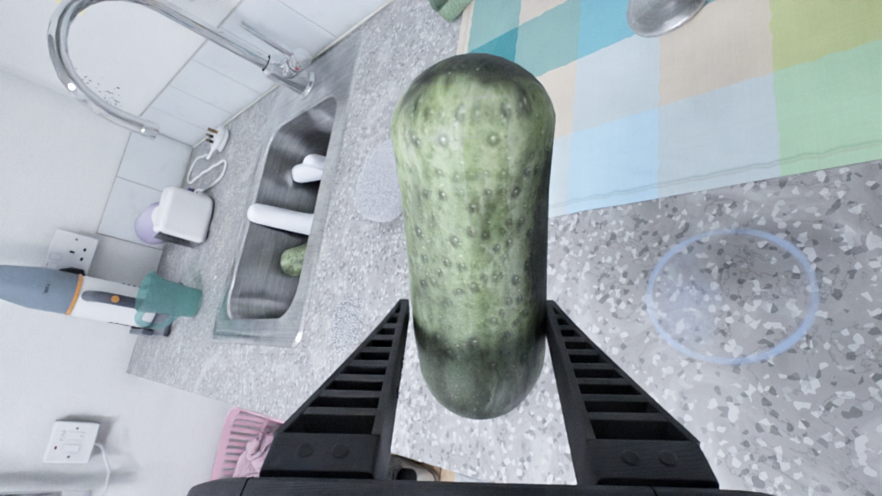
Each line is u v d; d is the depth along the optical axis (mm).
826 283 276
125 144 1308
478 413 196
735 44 352
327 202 726
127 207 1288
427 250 174
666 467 128
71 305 1056
